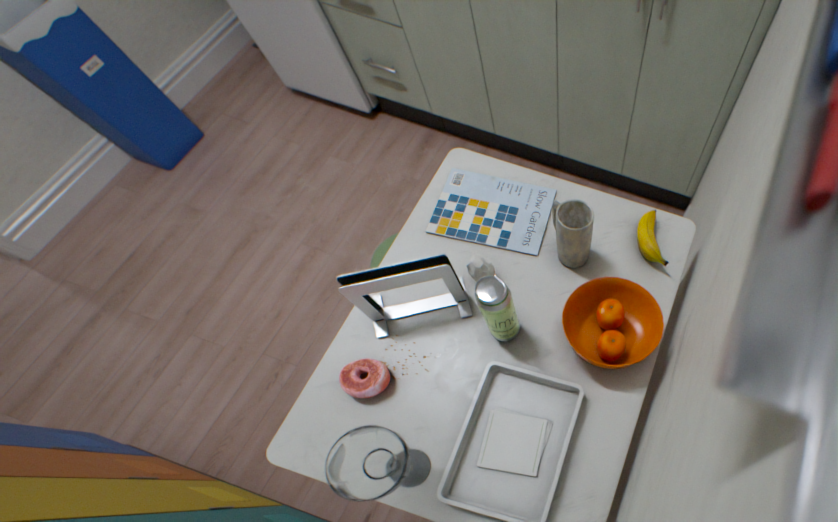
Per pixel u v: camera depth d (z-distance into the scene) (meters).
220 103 1.611
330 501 1.167
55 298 1.308
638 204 0.643
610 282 0.534
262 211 1.463
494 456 0.494
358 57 1.392
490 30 1.148
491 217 0.611
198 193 1.470
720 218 0.582
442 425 0.511
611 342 0.509
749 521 0.168
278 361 1.289
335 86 1.513
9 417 1.183
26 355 1.244
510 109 1.378
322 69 1.457
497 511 0.477
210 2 1.565
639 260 0.609
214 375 1.262
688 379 0.393
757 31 0.938
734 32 0.955
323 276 1.396
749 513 0.171
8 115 1.203
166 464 1.036
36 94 1.239
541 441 0.504
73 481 0.731
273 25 1.350
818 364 0.138
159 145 1.431
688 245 0.624
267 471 1.182
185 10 1.503
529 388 0.531
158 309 1.319
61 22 1.123
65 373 1.234
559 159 1.566
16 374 1.224
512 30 1.127
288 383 1.269
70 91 1.187
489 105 1.393
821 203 0.162
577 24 1.056
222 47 1.646
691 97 1.131
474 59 1.250
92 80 1.219
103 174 1.440
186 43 1.539
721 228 0.538
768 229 0.152
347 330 0.543
